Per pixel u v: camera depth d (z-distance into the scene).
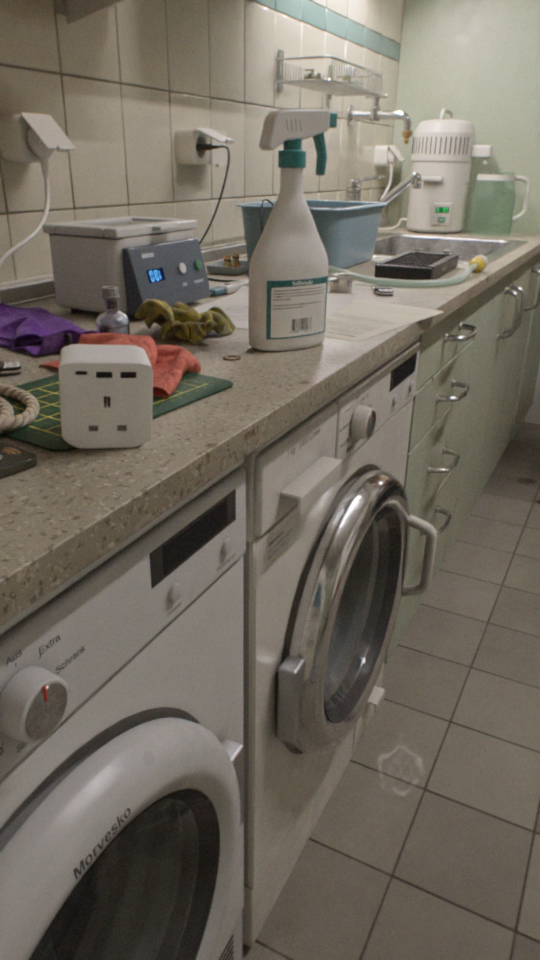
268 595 0.813
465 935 1.089
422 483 1.465
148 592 0.568
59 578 0.431
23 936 0.442
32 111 1.086
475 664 1.680
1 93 1.030
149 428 0.564
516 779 1.367
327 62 1.950
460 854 1.217
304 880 1.168
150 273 1.014
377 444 1.089
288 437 0.766
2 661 0.432
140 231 1.004
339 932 1.090
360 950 1.065
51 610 0.466
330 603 0.895
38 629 0.457
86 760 0.531
